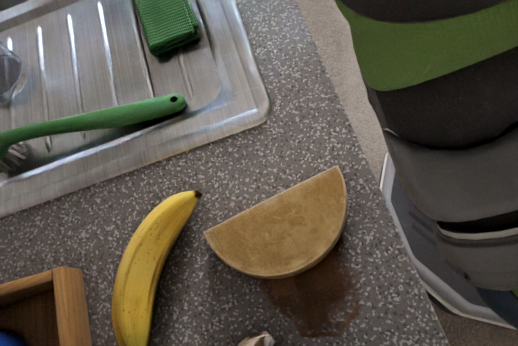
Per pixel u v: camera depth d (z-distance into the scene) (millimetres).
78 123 415
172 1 471
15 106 480
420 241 938
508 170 164
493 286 176
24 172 444
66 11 520
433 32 112
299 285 343
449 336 1088
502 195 163
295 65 420
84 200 412
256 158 392
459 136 166
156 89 449
